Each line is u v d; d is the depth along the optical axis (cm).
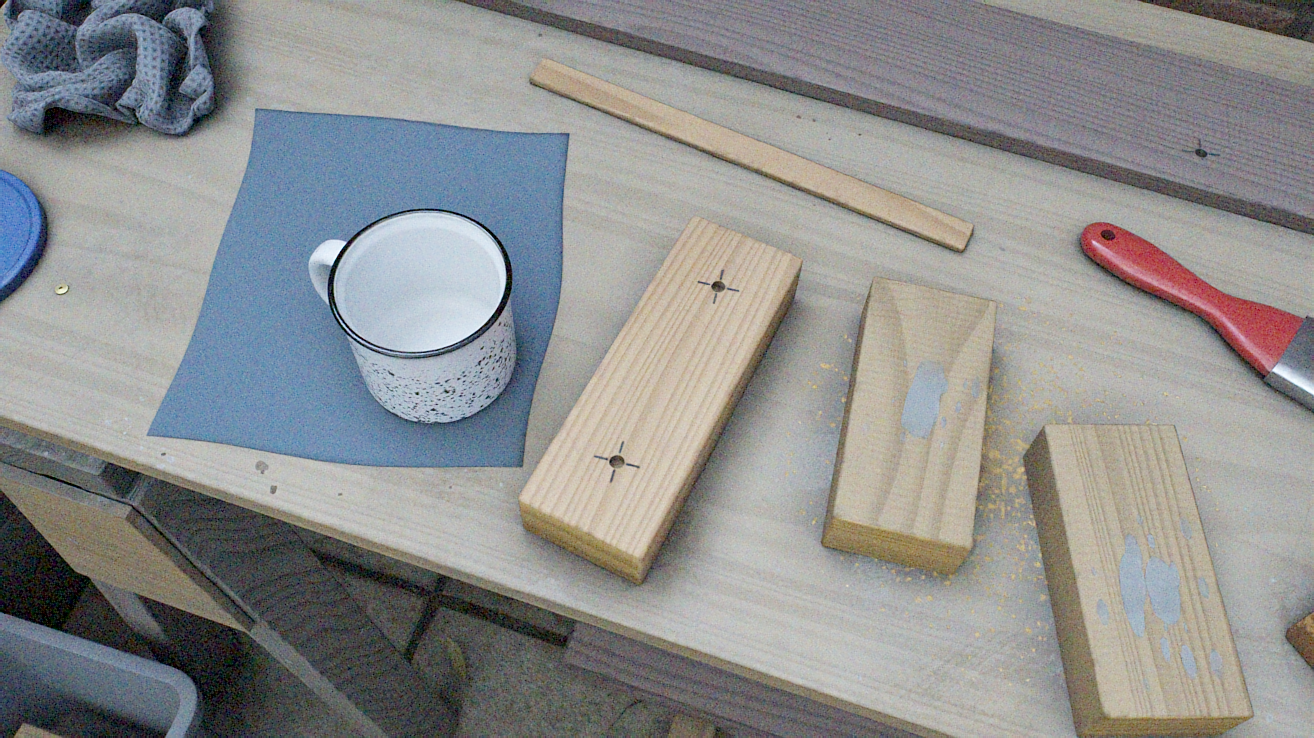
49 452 67.3
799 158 71.6
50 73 70.5
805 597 57.5
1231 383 64.8
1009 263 68.7
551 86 74.2
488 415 62.2
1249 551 59.6
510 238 68.4
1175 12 80.5
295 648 90.9
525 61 76.1
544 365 64.0
